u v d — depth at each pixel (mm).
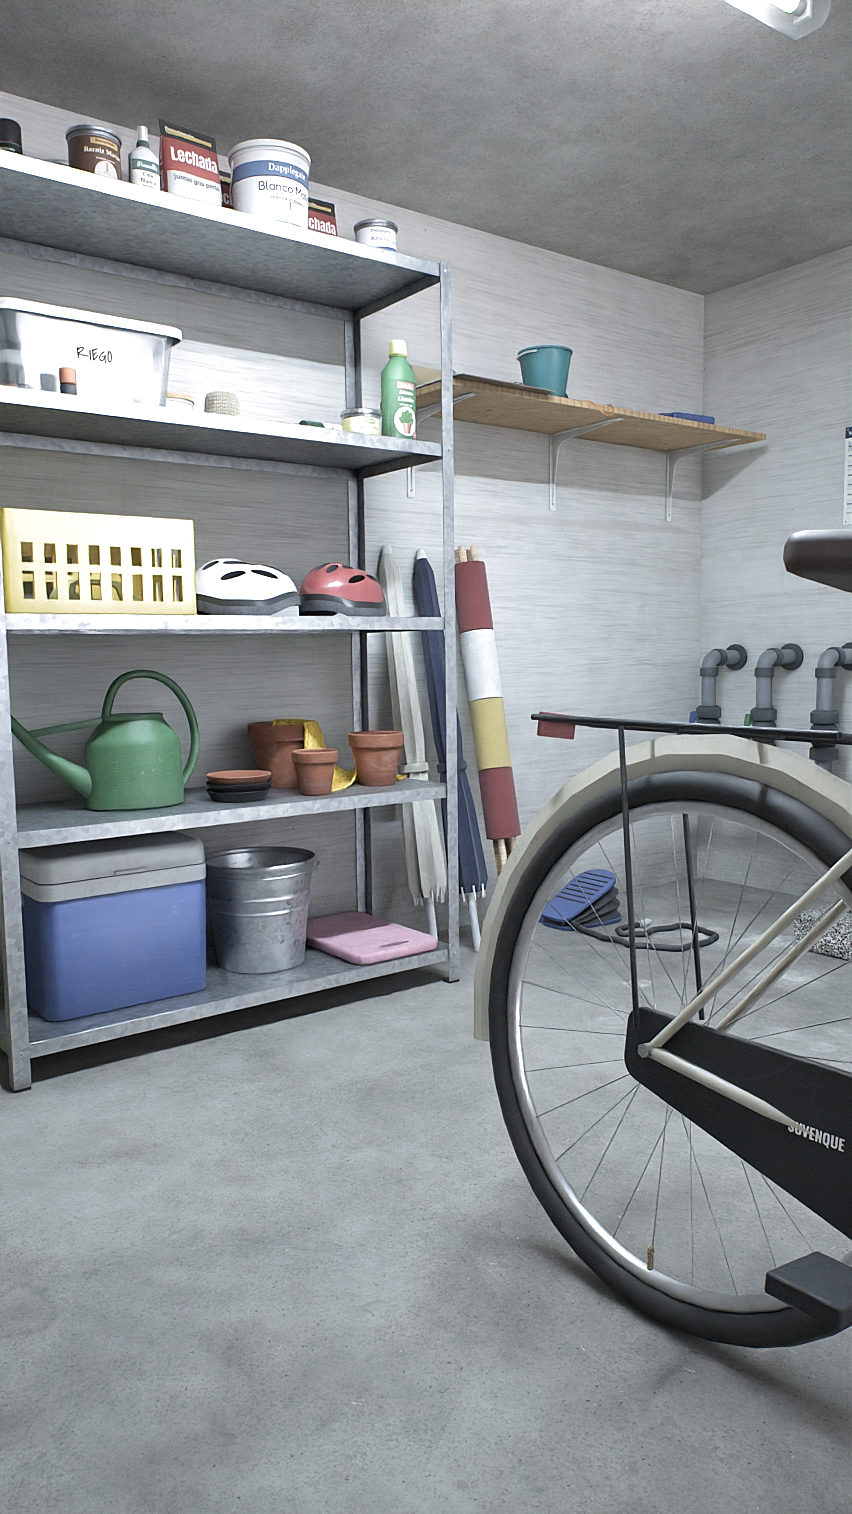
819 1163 1122
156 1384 1226
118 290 2478
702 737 1339
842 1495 1051
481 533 3182
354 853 2995
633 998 1309
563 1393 1201
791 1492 1056
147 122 2437
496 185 2795
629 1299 1349
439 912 3196
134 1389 1218
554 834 1500
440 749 2983
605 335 3428
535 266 3230
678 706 3780
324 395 2826
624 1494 1056
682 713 3796
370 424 2504
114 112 2390
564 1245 1499
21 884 2239
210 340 2623
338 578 2552
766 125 2496
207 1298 1389
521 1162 1508
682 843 3850
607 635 3537
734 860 3775
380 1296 1387
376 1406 1185
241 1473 1091
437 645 2988
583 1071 2117
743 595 3661
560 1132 1851
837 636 3390
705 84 2310
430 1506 1045
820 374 3368
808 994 2563
